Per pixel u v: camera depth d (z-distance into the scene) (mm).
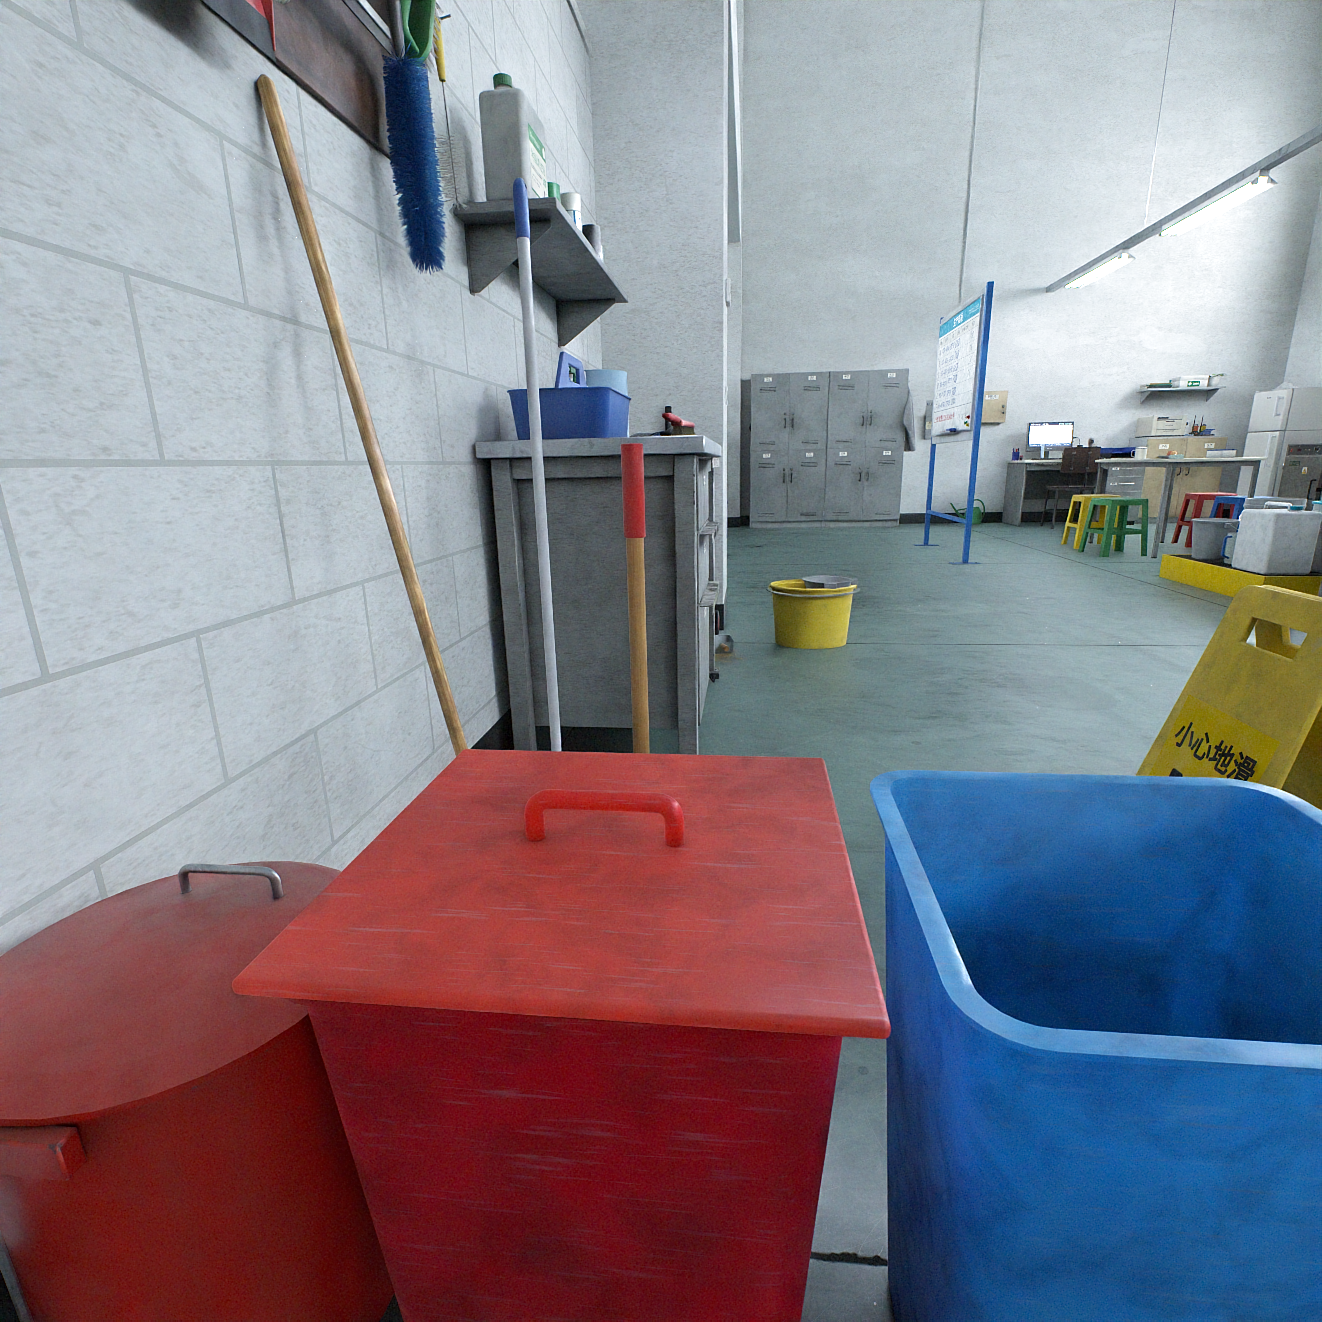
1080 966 649
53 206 698
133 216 789
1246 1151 356
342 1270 595
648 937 408
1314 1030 527
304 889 662
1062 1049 337
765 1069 374
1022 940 650
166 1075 471
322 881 677
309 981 378
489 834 527
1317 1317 387
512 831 530
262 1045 501
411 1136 421
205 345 897
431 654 1173
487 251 1717
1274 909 574
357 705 1258
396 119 1255
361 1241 613
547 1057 389
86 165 732
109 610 766
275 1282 548
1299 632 3269
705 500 2078
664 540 1827
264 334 1006
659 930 414
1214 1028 630
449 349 1625
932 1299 502
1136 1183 371
